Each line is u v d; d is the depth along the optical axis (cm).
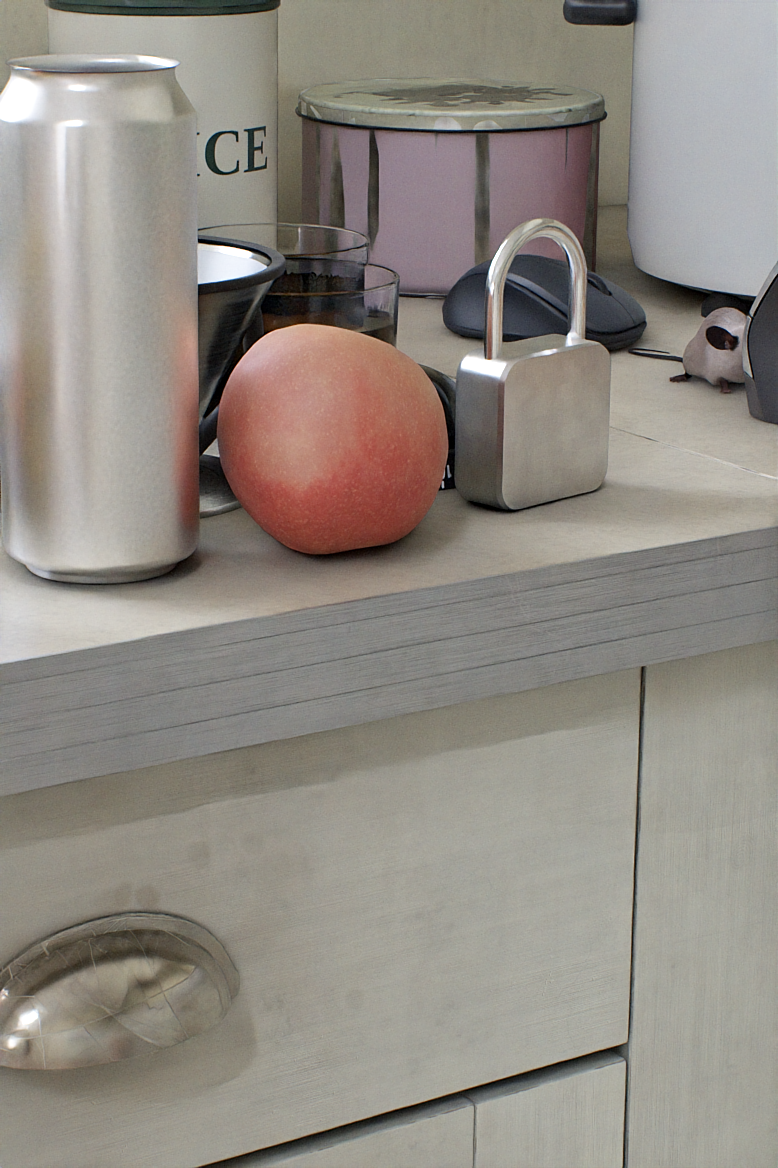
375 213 145.2
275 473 95.2
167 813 93.7
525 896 103.2
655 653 100.9
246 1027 97.6
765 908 110.4
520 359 102.9
